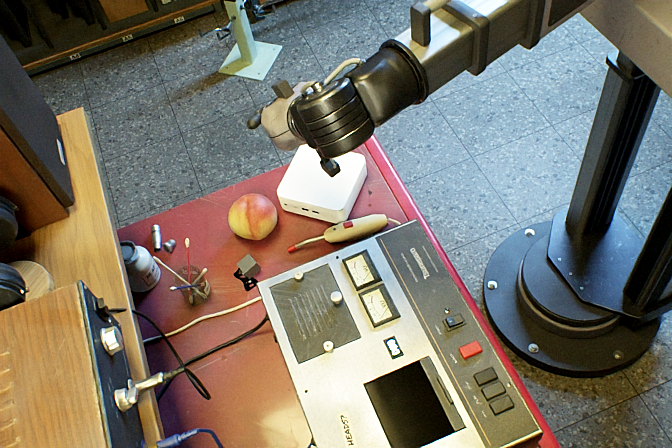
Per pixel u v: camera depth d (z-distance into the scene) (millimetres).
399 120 2412
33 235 871
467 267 2040
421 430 883
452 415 865
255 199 1132
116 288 808
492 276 1959
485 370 887
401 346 928
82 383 627
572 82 2400
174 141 2503
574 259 1832
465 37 770
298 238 1164
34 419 613
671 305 1747
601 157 1611
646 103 1483
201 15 2901
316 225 1175
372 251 1021
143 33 2836
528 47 842
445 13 791
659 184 2114
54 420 610
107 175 2452
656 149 2190
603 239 1854
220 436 987
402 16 2723
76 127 973
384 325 949
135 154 2492
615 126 1517
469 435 850
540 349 1818
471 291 1993
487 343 914
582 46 2492
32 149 785
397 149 2337
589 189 1717
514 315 1882
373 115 757
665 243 1501
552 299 1792
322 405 897
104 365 658
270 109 869
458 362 905
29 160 793
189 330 1092
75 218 877
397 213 1166
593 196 1733
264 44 2734
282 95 855
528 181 2187
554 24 845
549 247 1863
